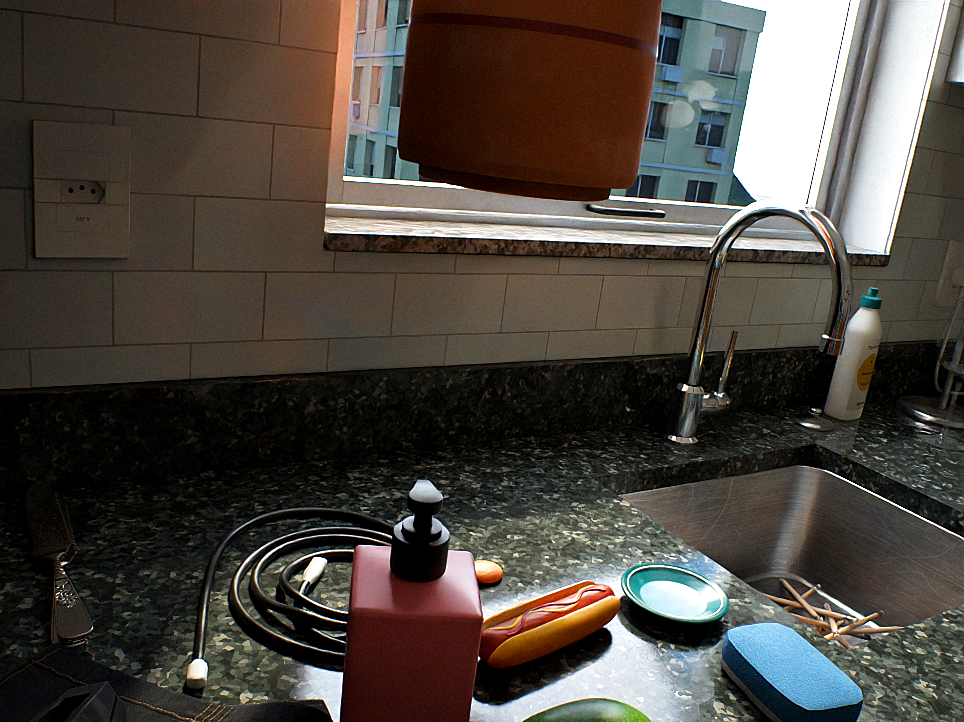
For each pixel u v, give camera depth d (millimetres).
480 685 608
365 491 889
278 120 824
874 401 1464
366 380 950
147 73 751
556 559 800
